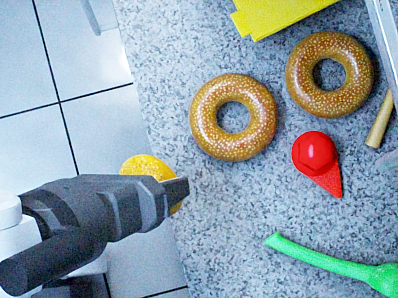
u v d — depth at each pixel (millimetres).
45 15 2310
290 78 1364
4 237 1029
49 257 1026
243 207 1383
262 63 1397
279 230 1381
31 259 1011
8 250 1034
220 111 1392
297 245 1362
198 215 1381
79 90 2298
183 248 1378
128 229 1165
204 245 1378
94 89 2299
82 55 2304
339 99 1360
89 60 2303
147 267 2271
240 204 1383
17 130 2291
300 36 1400
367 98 1394
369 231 1382
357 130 1391
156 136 1388
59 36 2307
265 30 1333
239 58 1397
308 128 1391
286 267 1377
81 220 1104
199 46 1398
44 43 2305
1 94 2296
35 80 2299
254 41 1336
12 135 2290
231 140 1357
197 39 1398
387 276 1322
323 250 1379
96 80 2300
